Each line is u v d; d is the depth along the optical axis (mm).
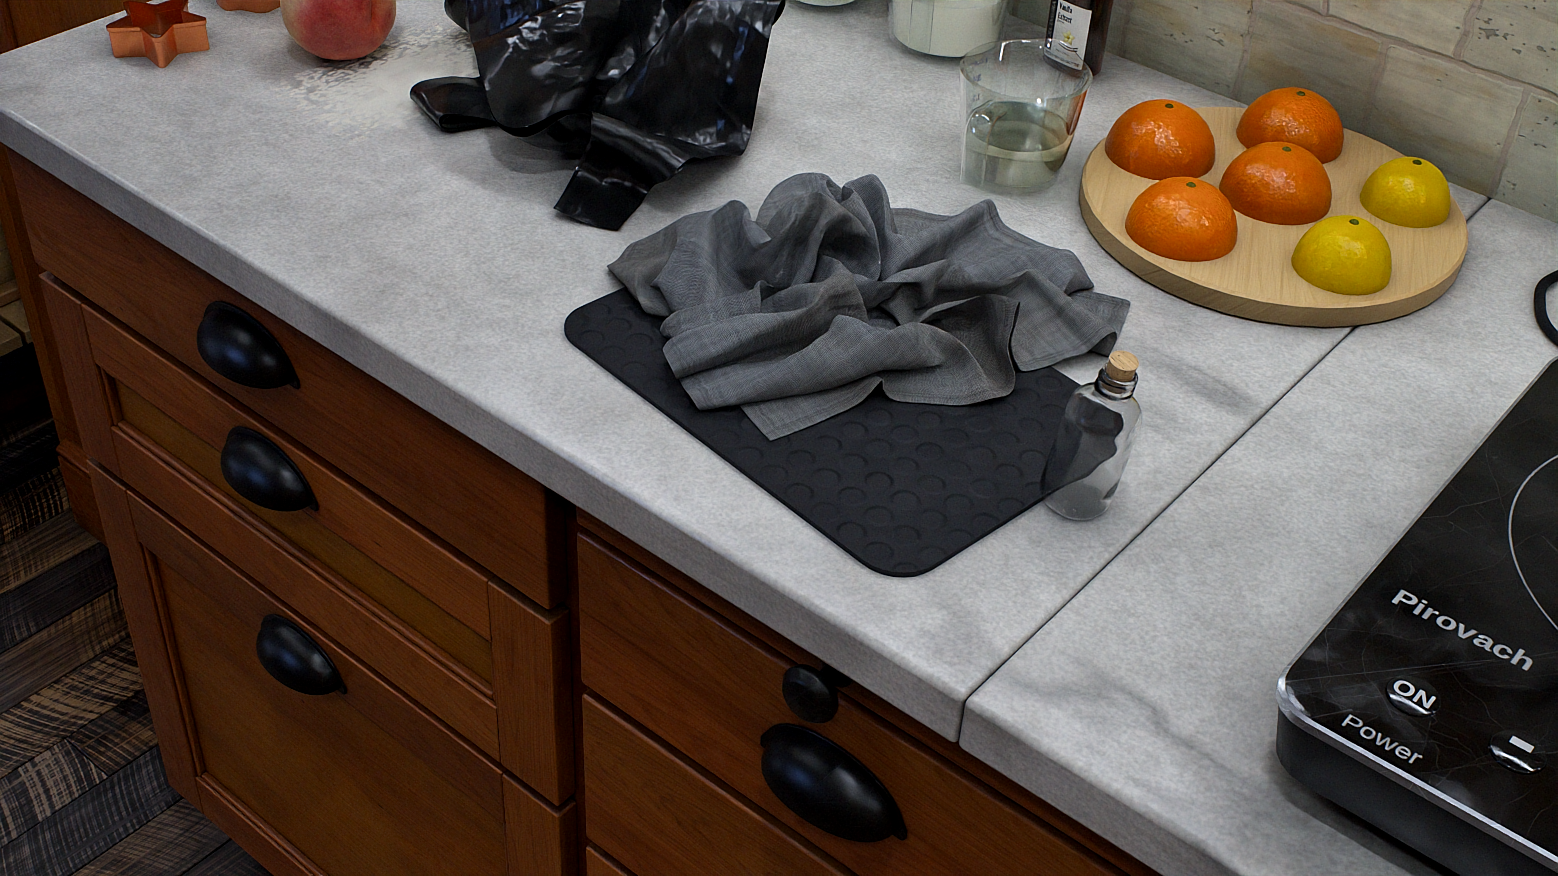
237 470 1257
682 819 1120
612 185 1172
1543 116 1180
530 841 1282
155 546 1495
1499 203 1225
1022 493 952
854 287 1030
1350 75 1256
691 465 963
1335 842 781
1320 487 974
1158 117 1191
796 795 971
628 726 1112
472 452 1078
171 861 1847
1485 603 816
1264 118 1221
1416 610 809
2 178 1946
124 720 1994
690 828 1119
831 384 1004
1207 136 1197
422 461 1124
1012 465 971
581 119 1160
